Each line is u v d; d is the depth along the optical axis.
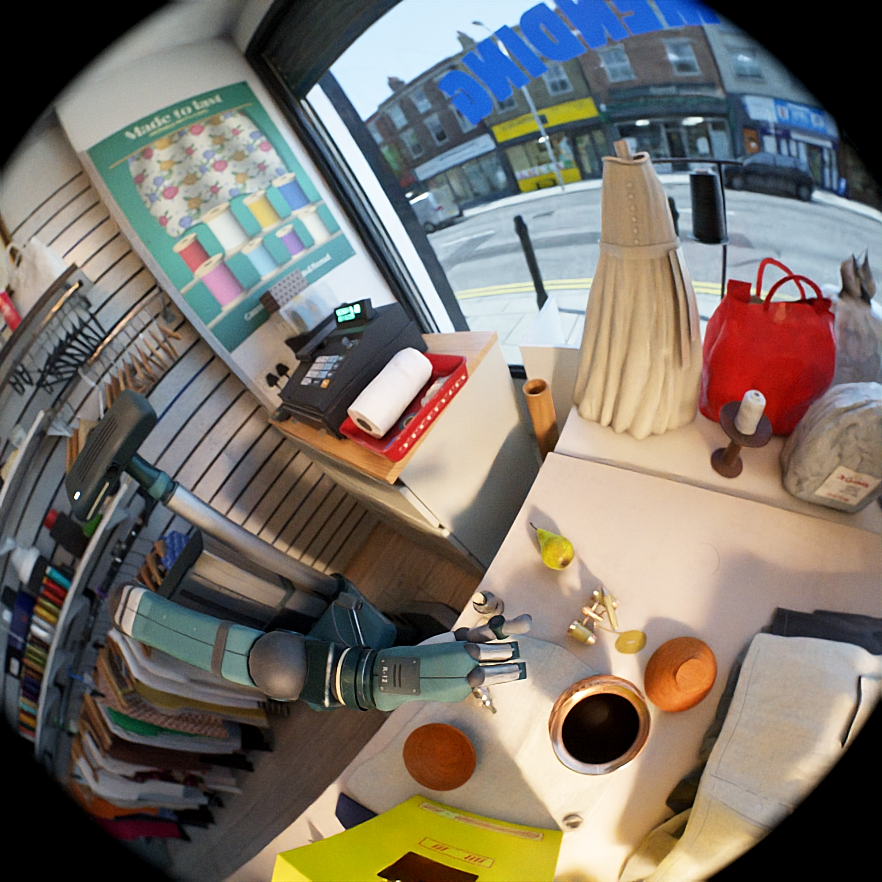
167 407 0.853
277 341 1.046
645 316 0.391
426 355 0.689
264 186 0.784
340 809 0.248
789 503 0.292
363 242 1.207
